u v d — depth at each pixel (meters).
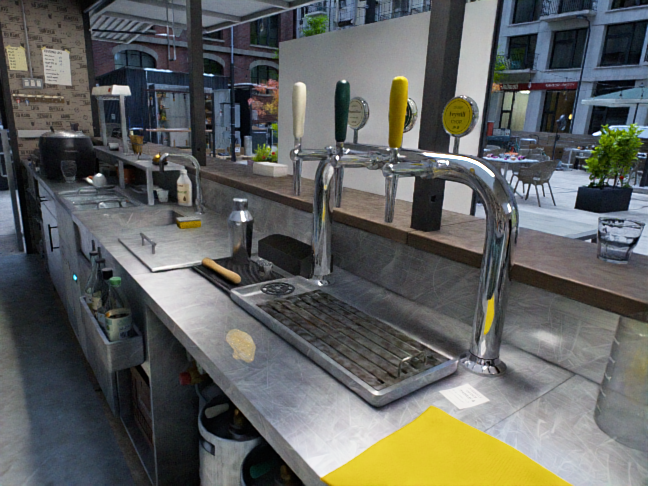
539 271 0.952
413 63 2.095
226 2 3.660
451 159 0.927
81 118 4.379
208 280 1.377
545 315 0.981
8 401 2.209
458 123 0.920
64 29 4.134
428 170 0.887
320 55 2.666
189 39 2.332
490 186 0.862
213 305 1.201
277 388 0.849
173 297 1.242
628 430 0.775
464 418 0.786
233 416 1.292
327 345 1.007
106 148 3.308
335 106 0.934
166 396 1.498
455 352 1.009
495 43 1.783
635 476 0.673
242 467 1.099
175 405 1.526
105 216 2.128
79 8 4.164
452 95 1.168
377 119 2.337
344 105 0.926
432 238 1.174
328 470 0.658
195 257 1.543
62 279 2.867
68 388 2.328
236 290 1.243
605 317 0.884
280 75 3.056
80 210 2.229
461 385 0.884
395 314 1.192
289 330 1.018
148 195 2.406
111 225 1.971
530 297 1.003
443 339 1.067
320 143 2.774
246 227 1.461
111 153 2.967
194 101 2.395
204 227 2.003
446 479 0.646
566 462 0.695
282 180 2.096
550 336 0.978
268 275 1.372
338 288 1.356
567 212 7.651
